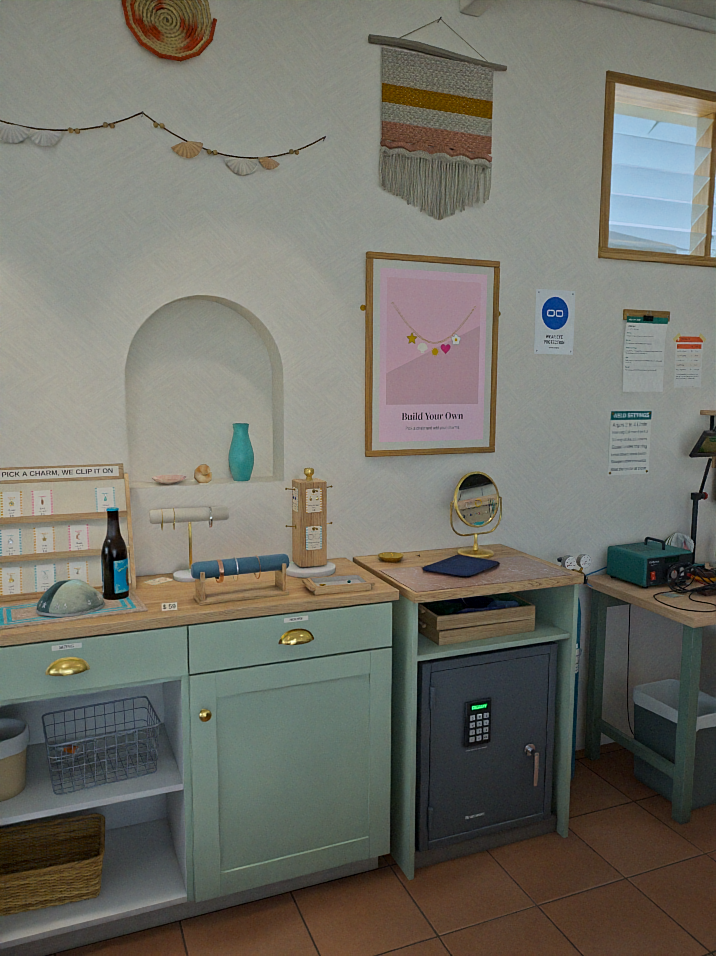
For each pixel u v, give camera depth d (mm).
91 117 2152
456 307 2654
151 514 2258
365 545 2646
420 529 2722
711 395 3177
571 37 2714
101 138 2169
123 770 2127
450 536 2773
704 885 2293
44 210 2135
